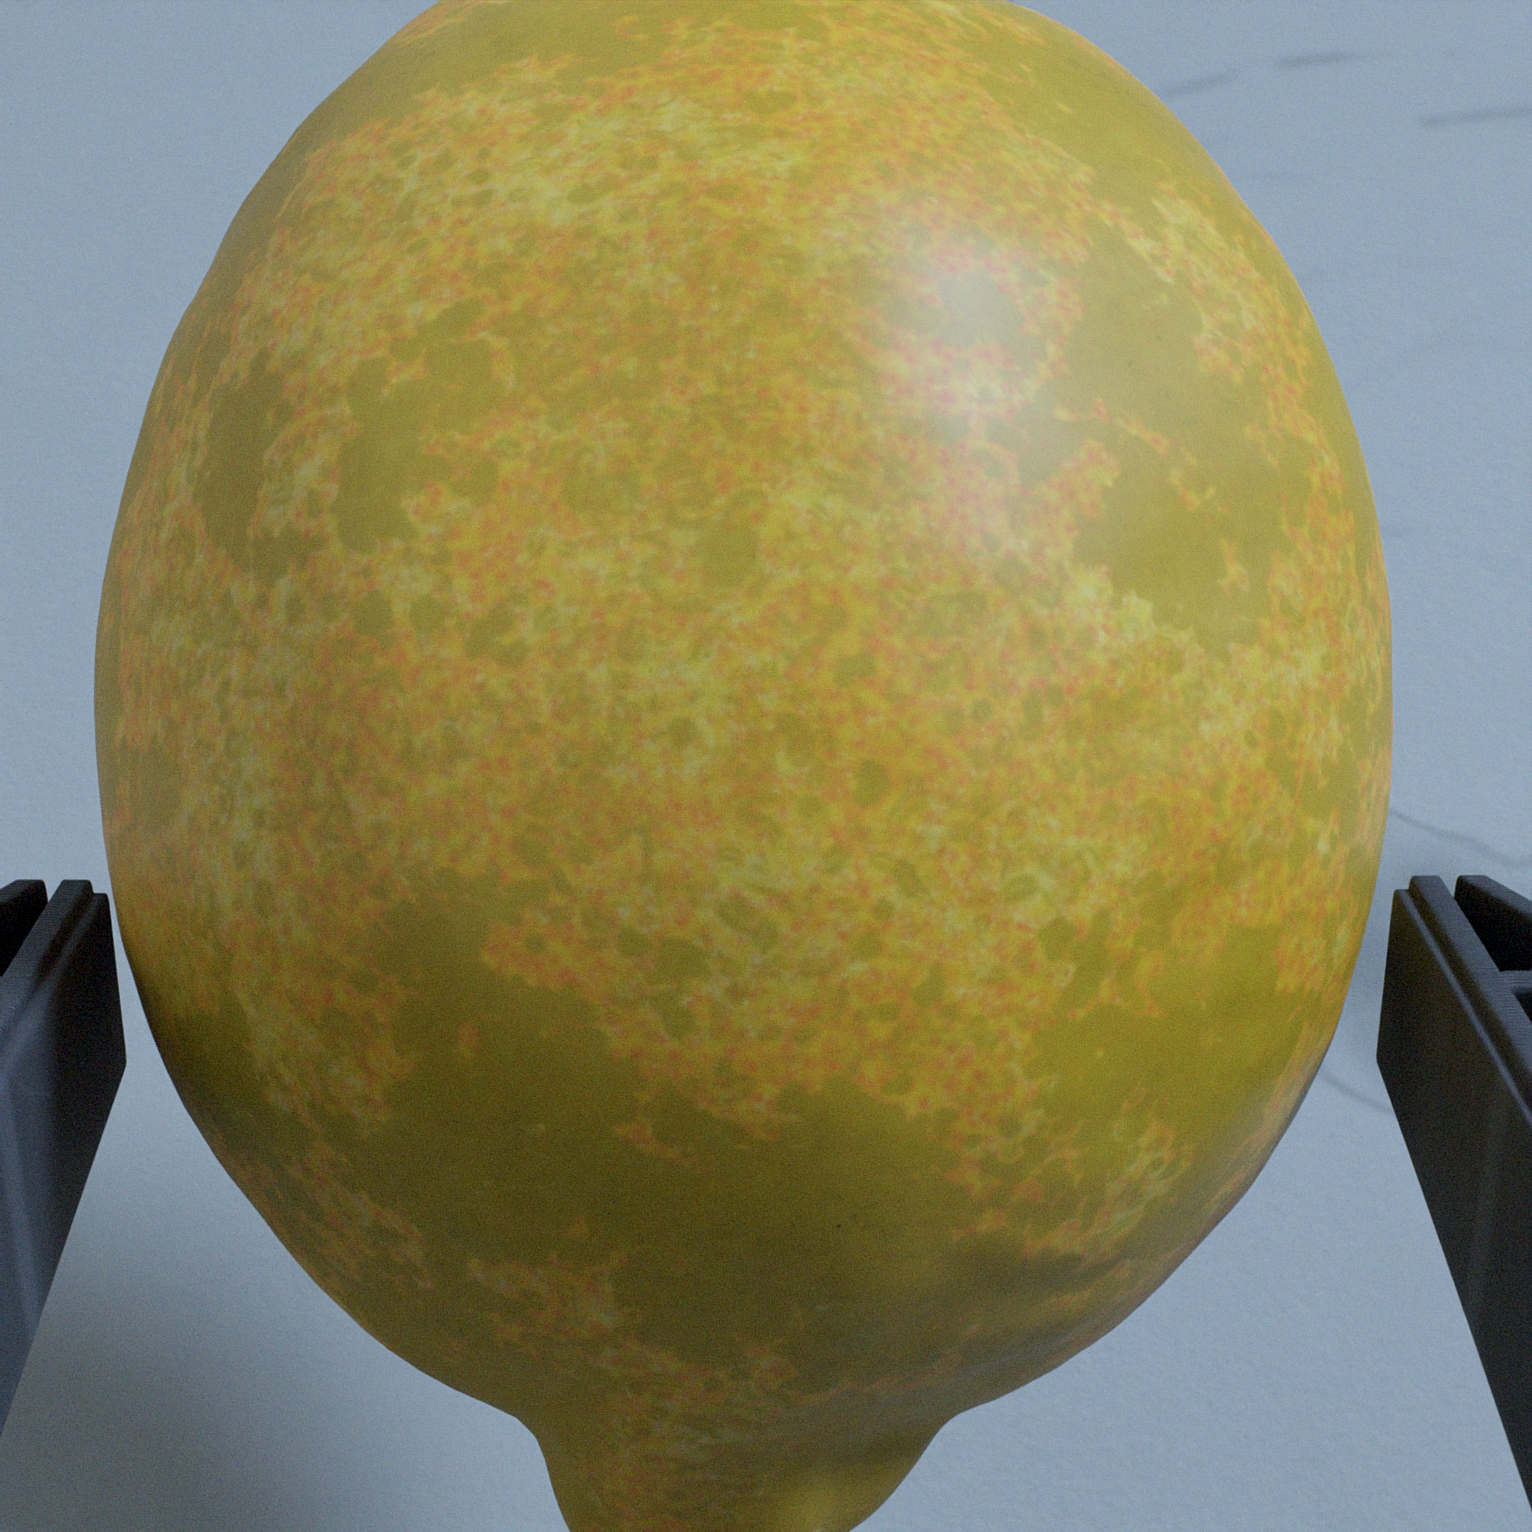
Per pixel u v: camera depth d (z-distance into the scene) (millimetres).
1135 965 139
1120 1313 156
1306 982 148
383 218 146
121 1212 248
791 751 133
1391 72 317
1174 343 145
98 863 267
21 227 312
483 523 137
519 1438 235
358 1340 241
